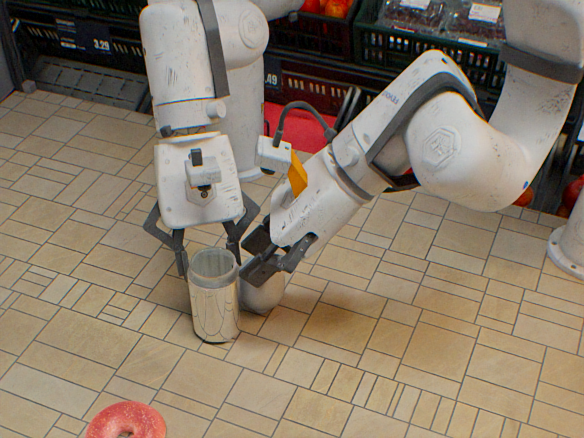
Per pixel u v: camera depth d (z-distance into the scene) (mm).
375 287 947
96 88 2294
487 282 954
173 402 829
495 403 828
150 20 706
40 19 2109
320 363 866
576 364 865
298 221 700
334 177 676
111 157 1134
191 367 862
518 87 629
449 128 571
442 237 1010
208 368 861
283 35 1832
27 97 1253
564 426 808
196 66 727
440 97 587
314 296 936
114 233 1016
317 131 2108
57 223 1031
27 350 879
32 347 882
